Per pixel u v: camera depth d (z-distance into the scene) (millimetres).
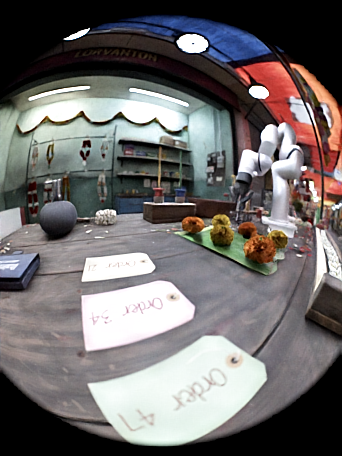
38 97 661
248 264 174
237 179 522
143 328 84
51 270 140
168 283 142
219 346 65
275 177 476
